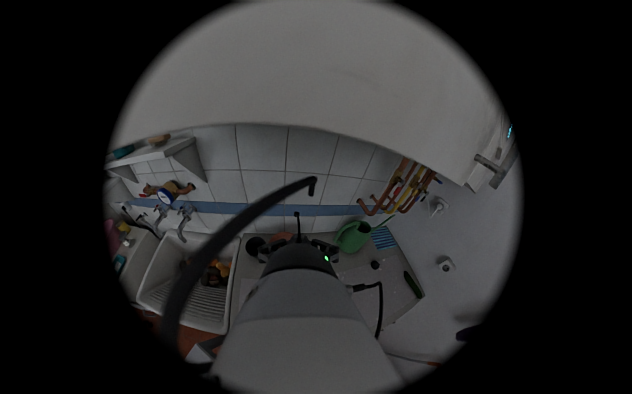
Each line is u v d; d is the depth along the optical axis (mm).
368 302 367
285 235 480
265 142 286
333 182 423
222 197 373
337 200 493
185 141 180
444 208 359
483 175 114
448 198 359
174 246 423
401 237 641
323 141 315
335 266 500
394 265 525
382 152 365
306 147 319
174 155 157
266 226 532
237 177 337
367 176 431
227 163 297
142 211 281
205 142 235
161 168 219
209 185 327
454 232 313
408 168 437
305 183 56
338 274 469
